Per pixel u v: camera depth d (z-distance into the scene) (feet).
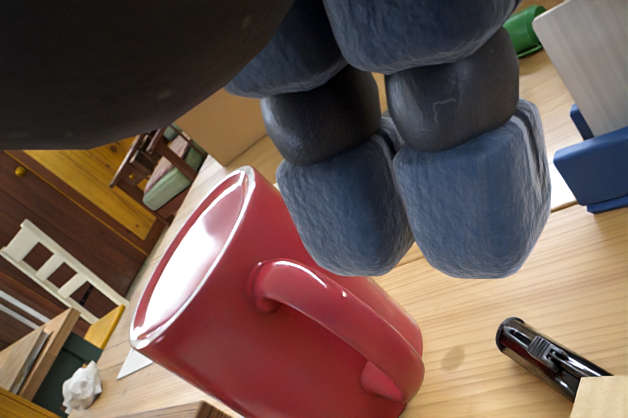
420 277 1.014
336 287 0.649
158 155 14.355
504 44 0.196
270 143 2.041
